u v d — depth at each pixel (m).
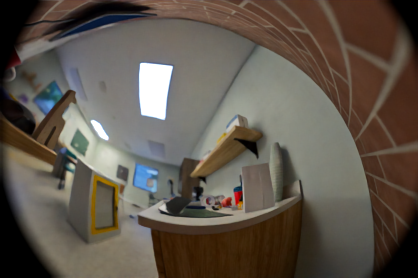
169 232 0.121
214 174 1.406
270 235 0.166
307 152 0.369
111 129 2.370
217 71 1.380
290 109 0.529
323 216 0.121
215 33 0.889
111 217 0.412
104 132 2.511
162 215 0.184
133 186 3.072
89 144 2.053
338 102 0.149
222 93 1.702
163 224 0.129
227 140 0.772
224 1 0.089
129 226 0.717
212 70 1.366
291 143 0.488
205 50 1.102
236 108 1.242
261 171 0.400
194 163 2.123
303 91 0.426
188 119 2.187
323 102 0.291
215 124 1.841
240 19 0.210
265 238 0.157
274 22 0.103
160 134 2.606
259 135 0.730
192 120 2.214
